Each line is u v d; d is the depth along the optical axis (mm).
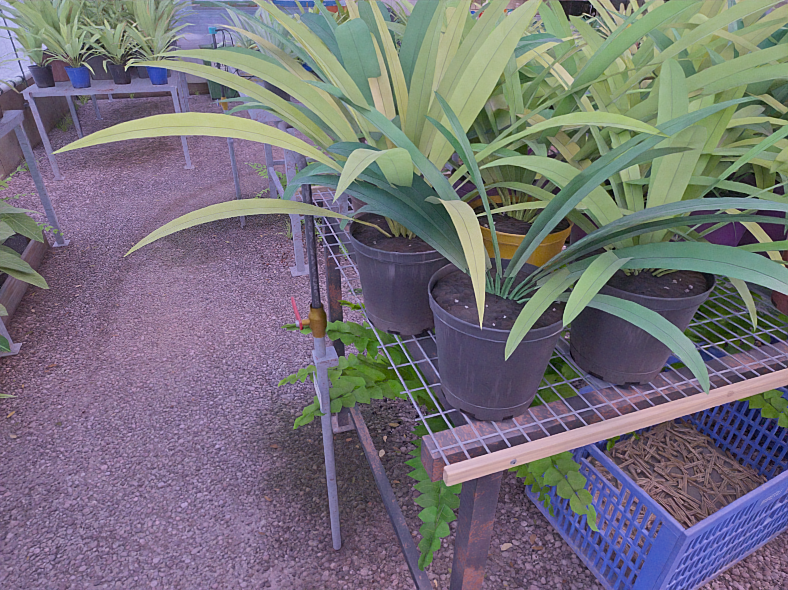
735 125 604
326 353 967
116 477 1470
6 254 2060
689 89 529
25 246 2562
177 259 2651
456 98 513
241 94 2481
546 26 803
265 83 2118
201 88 6798
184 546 1290
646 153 404
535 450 545
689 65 730
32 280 2083
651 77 956
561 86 797
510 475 1480
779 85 824
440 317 532
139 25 3997
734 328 1457
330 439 1074
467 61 544
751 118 577
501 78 690
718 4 808
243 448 1567
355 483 1458
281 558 1259
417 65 533
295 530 1330
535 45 725
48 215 2698
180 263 2622
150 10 4051
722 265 429
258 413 1697
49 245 2764
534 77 772
